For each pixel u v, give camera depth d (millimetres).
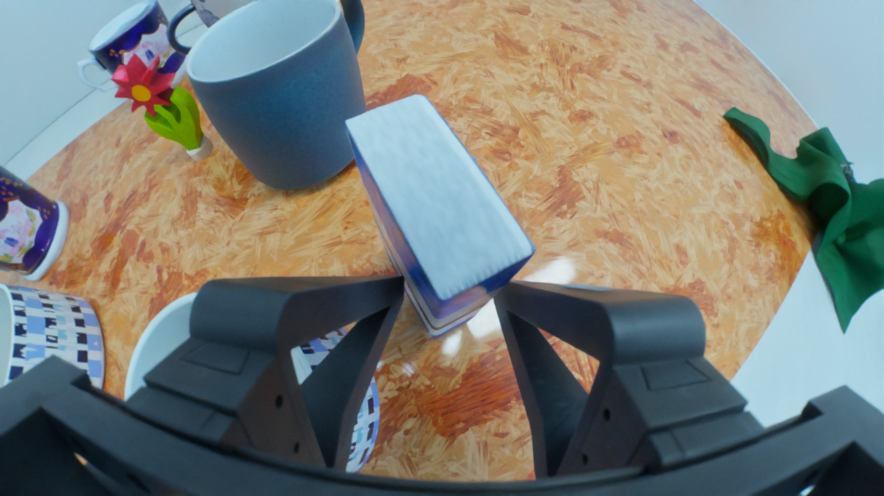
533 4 300
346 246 178
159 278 161
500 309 109
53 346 95
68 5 141
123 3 186
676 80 272
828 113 290
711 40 344
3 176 100
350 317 69
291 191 189
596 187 204
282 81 111
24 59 139
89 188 182
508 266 68
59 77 187
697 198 210
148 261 164
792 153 261
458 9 281
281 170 158
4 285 80
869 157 244
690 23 356
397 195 68
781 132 275
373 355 87
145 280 159
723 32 375
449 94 227
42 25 133
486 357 160
